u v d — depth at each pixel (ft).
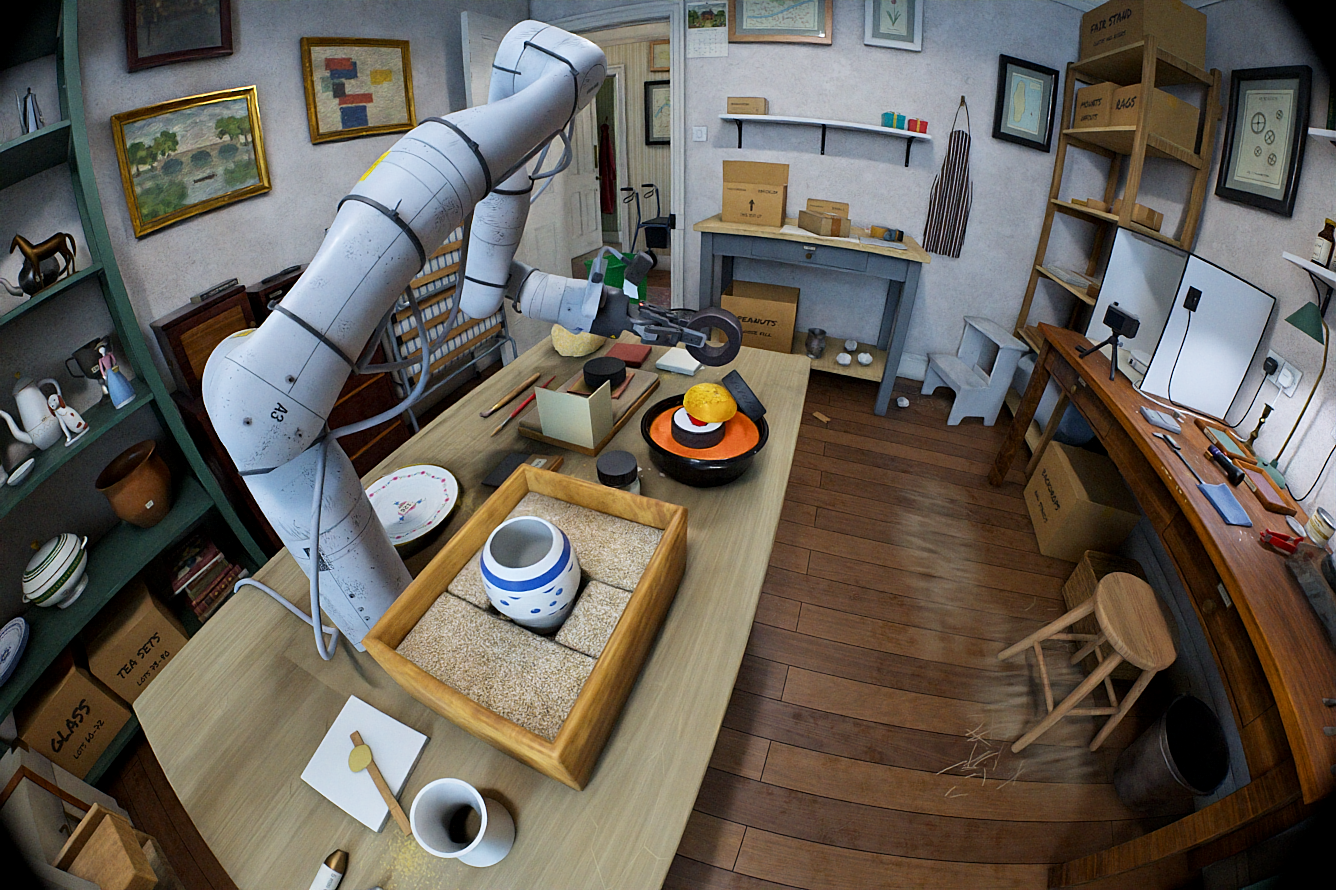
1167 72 2.342
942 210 6.445
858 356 7.509
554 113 1.175
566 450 2.222
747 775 2.932
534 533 1.281
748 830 2.562
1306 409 1.407
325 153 4.393
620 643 1.033
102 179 1.859
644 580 1.185
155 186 2.449
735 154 7.366
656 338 2.044
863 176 6.740
